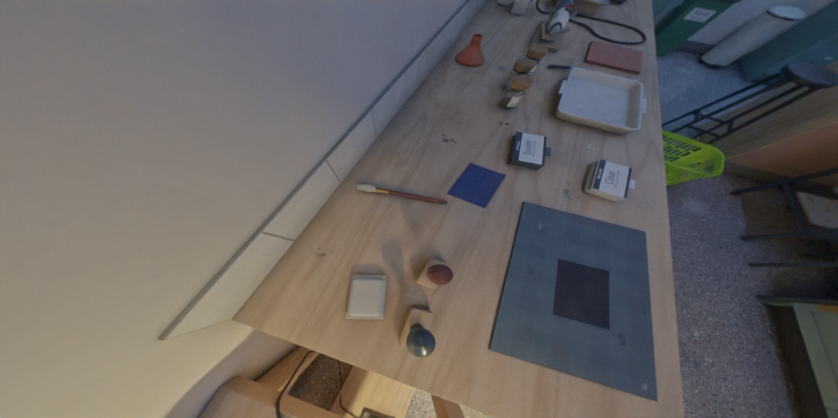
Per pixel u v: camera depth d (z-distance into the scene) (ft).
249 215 0.681
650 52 1.902
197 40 0.376
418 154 1.244
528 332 0.841
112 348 0.493
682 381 3.180
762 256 4.164
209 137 0.467
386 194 1.112
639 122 1.347
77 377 0.457
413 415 2.868
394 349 0.806
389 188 1.129
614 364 0.805
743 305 3.723
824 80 3.517
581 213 1.113
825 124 3.665
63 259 0.355
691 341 3.429
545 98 1.535
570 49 1.862
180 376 0.746
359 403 2.665
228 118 0.484
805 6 6.070
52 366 0.409
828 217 3.772
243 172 0.586
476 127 1.368
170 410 0.784
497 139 1.328
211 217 0.563
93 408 0.520
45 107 0.275
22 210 0.296
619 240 1.039
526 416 0.735
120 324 0.484
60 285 0.366
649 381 0.786
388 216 1.055
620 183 1.143
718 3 5.982
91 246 0.378
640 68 1.728
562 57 1.797
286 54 0.537
